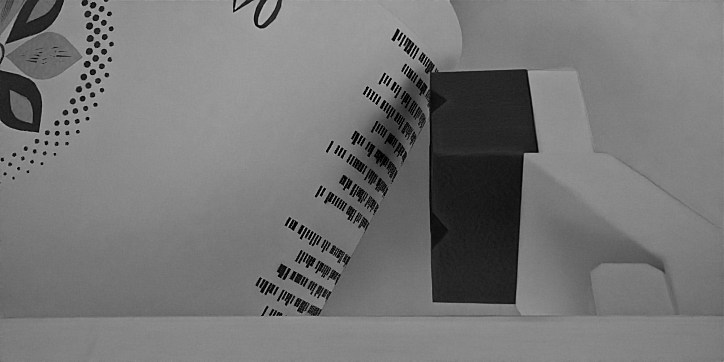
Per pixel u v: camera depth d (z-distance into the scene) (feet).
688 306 0.311
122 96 0.380
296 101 0.393
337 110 0.401
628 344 0.265
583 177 0.360
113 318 0.280
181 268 0.385
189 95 0.382
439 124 0.388
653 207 0.346
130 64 0.381
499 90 0.402
